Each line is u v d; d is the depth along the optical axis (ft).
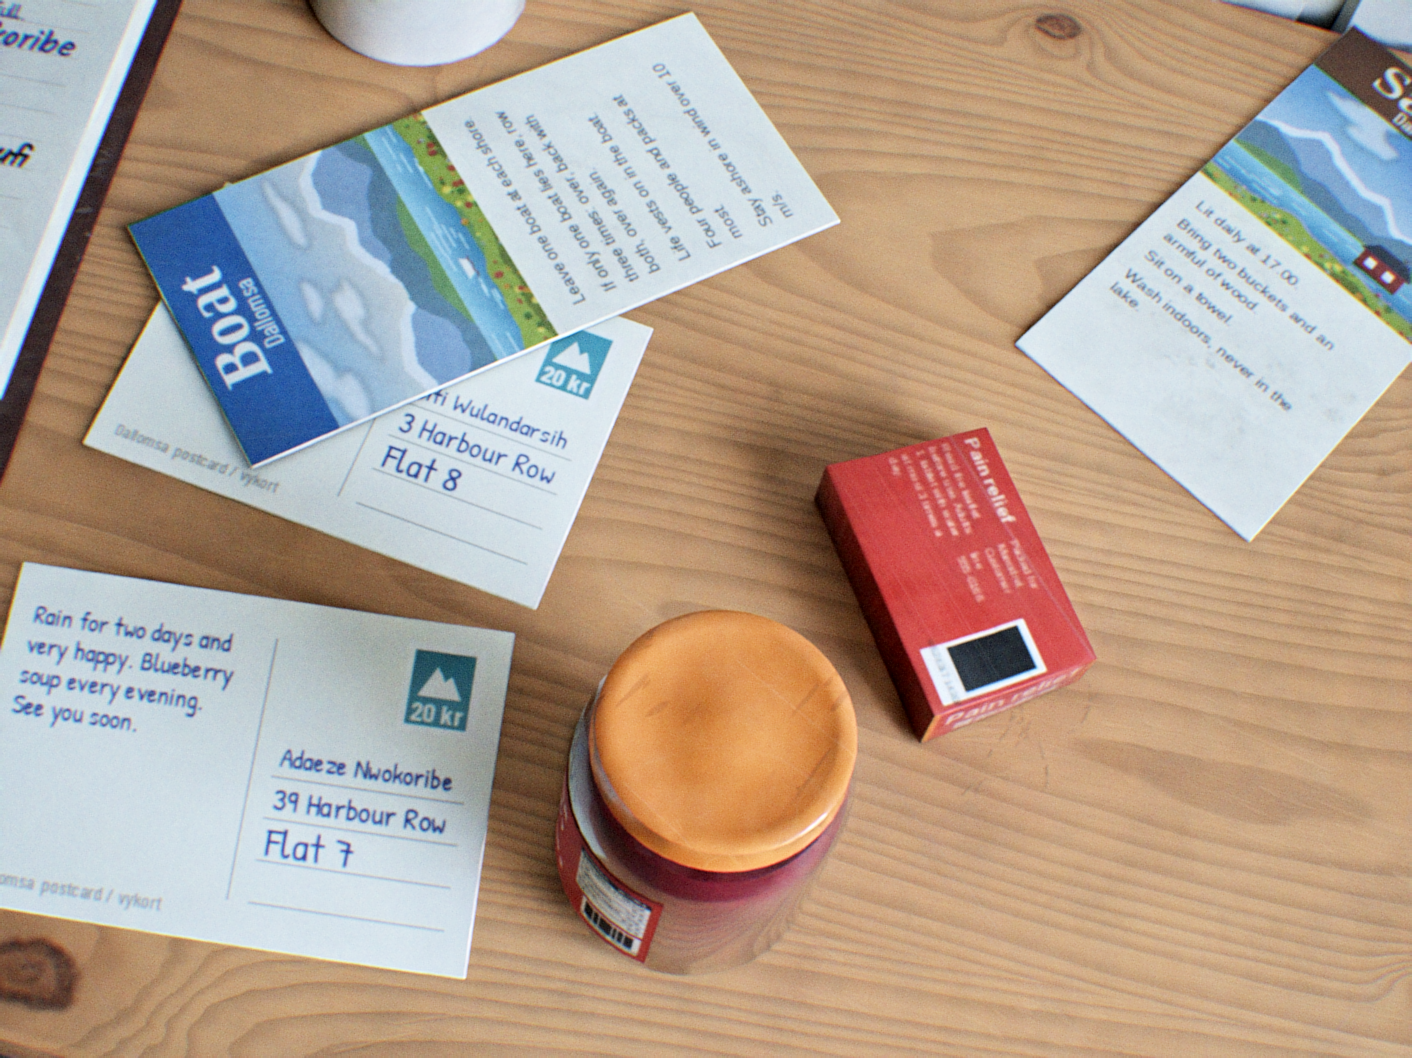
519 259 2.293
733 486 2.209
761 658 1.768
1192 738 2.138
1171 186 2.453
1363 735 2.161
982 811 2.078
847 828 2.055
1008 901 2.039
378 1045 1.908
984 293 2.353
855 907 2.020
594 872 1.819
